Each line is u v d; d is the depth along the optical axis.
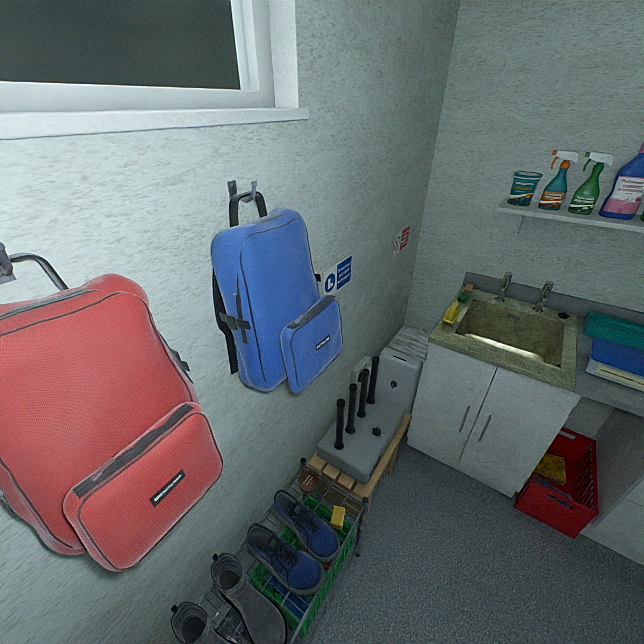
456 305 1.533
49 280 0.456
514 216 1.574
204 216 0.634
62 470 0.398
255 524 1.123
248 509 1.175
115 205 0.496
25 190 0.405
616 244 1.411
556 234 1.514
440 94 1.465
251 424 1.013
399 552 1.541
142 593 0.832
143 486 0.428
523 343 1.701
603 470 1.583
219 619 1.262
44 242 0.438
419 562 1.508
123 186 0.497
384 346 2.002
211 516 0.987
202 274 0.674
